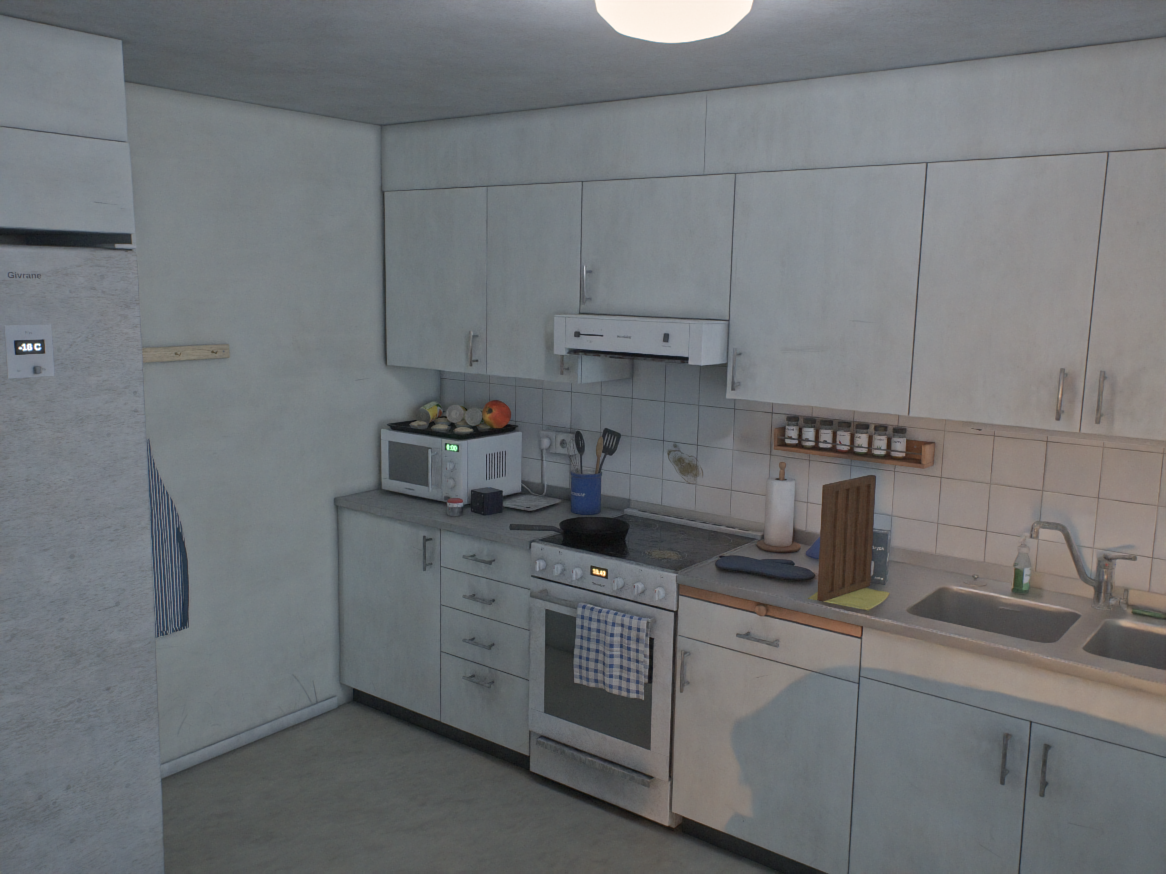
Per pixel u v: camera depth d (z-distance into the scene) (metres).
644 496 3.991
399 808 3.528
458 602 3.839
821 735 2.976
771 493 3.483
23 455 2.593
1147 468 2.920
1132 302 2.591
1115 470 2.970
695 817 3.283
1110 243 2.607
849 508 2.982
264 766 3.811
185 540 3.690
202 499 3.725
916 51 2.676
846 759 2.936
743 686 3.118
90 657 2.789
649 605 3.315
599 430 4.089
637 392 3.956
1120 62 2.562
